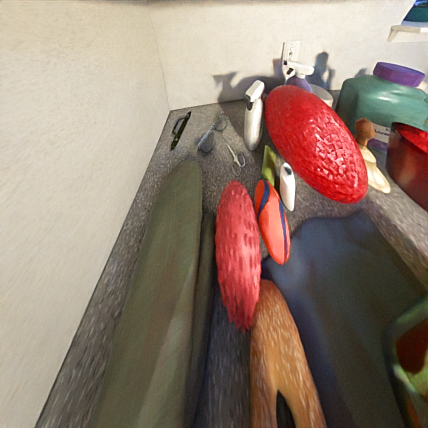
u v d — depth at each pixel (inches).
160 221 10.47
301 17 18.62
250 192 12.51
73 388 9.20
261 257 10.53
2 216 6.20
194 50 17.58
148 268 9.42
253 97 12.43
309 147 10.66
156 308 8.68
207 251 9.86
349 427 8.61
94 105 8.38
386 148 15.89
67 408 9.02
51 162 7.00
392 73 14.32
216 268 10.28
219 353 9.08
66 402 9.09
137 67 12.25
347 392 8.91
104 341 9.59
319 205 12.35
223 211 9.97
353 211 12.46
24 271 7.14
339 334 9.52
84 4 7.97
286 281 10.10
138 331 8.51
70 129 7.42
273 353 8.69
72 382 9.27
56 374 9.44
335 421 8.61
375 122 15.22
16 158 6.12
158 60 16.72
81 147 8.00
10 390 7.82
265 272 10.20
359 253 11.15
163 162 14.51
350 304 10.03
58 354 9.29
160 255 9.61
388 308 10.21
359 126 13.77
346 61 22.85
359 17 20.14
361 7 19.59
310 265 10.52
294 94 13.45
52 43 6.64
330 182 10.23
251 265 8.87
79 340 9.76
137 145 12.54
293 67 17.18
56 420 8.96
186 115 19.14
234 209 9.83
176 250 9.63
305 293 9.97
